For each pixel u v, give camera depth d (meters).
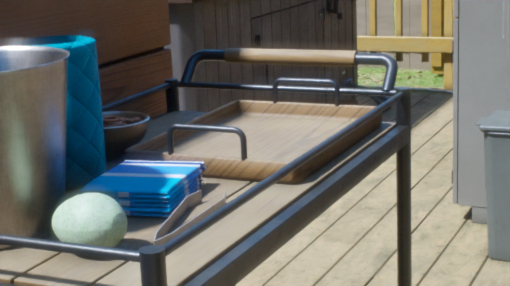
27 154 0.941
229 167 1.162
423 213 3.554
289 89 1.496
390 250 3.193
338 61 1.487
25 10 1.308
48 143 0.961
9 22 1.280
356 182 1.226
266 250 0.981
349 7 5.218
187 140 1.351
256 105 1.489
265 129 1.397
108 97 1.505
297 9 4.563
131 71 1.560
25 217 0.958
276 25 4.353
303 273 3.028
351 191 3.865
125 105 1.550
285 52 1.524
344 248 3.230
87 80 1.136
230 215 1.033
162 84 1.561
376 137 1.347
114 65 1.518
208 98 3.801
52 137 0.966
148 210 1.033
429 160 4.269
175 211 1.012
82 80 1.130
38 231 0.974
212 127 1.159
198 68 3.705
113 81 1.514
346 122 1.418
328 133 1.355
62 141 0.990
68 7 1.396
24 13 1.307
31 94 0.928
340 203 3.717
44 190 0.969
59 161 0.987
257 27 4.172
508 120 2.998
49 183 0.973
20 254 0.943
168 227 0.986
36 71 0.926
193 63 1.586
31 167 0.948
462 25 3.272
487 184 3.015
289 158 1.231
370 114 1.280
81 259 0.922
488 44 3.251
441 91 5.745
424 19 5.796
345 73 5.227
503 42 3.229
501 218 3.015
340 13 4.896
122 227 0.913
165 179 1.069
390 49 5.890
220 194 1.111
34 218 0.966
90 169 1.157
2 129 0.918
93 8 1.452
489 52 3.256
